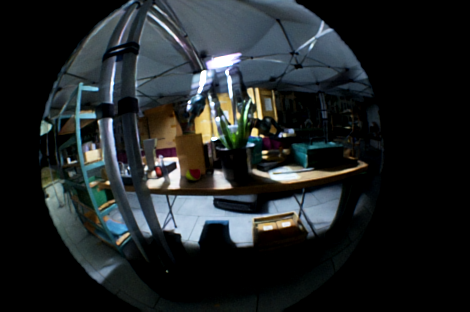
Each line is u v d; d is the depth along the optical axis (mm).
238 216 1315
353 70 884
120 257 689
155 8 411
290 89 2789
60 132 643
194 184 491
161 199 1866
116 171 388
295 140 1784
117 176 389
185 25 914
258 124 881
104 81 308
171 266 493
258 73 2645
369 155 1788
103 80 306
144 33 993
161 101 3434
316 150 446
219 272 656
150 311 186
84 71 1148
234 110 1501
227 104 2102
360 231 348
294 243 677
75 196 798
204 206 1604
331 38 678
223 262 748
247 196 1293
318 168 447
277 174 476
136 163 399
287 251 697
